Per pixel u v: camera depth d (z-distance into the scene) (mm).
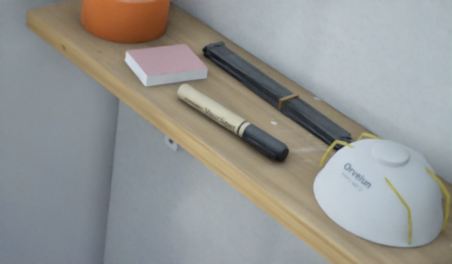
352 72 989
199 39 1097
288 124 974
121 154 1352
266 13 1058
